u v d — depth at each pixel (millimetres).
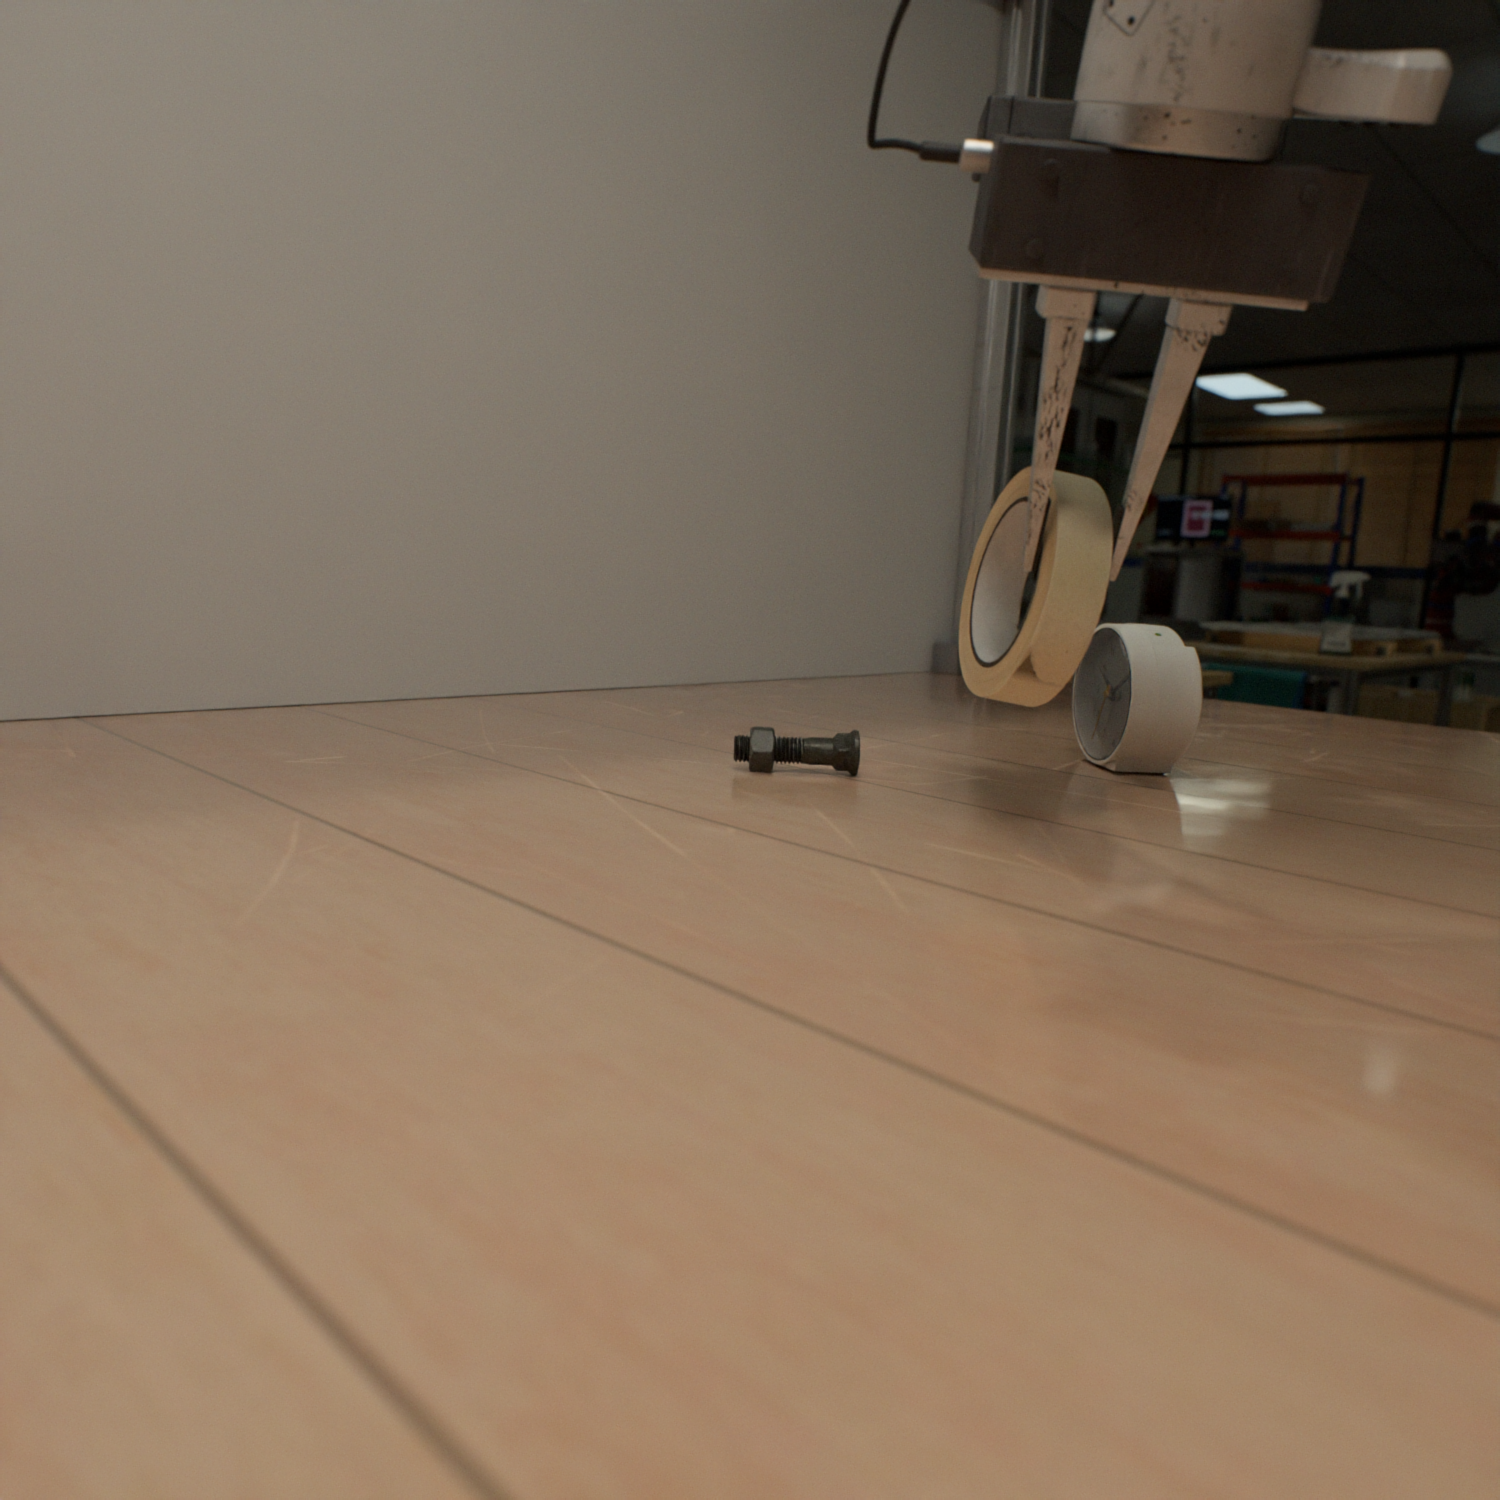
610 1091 236
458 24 783
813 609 1157
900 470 1231
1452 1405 157
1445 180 5455
